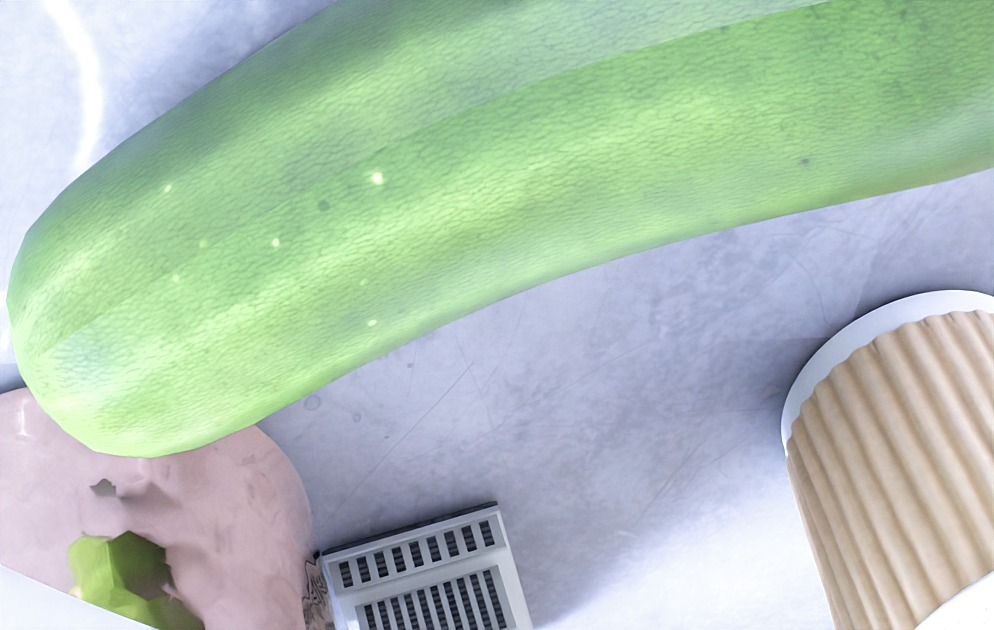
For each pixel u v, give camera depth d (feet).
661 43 0.771
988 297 1.106
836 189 0.810
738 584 1.239
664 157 0.791
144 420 0.844
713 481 1.170
